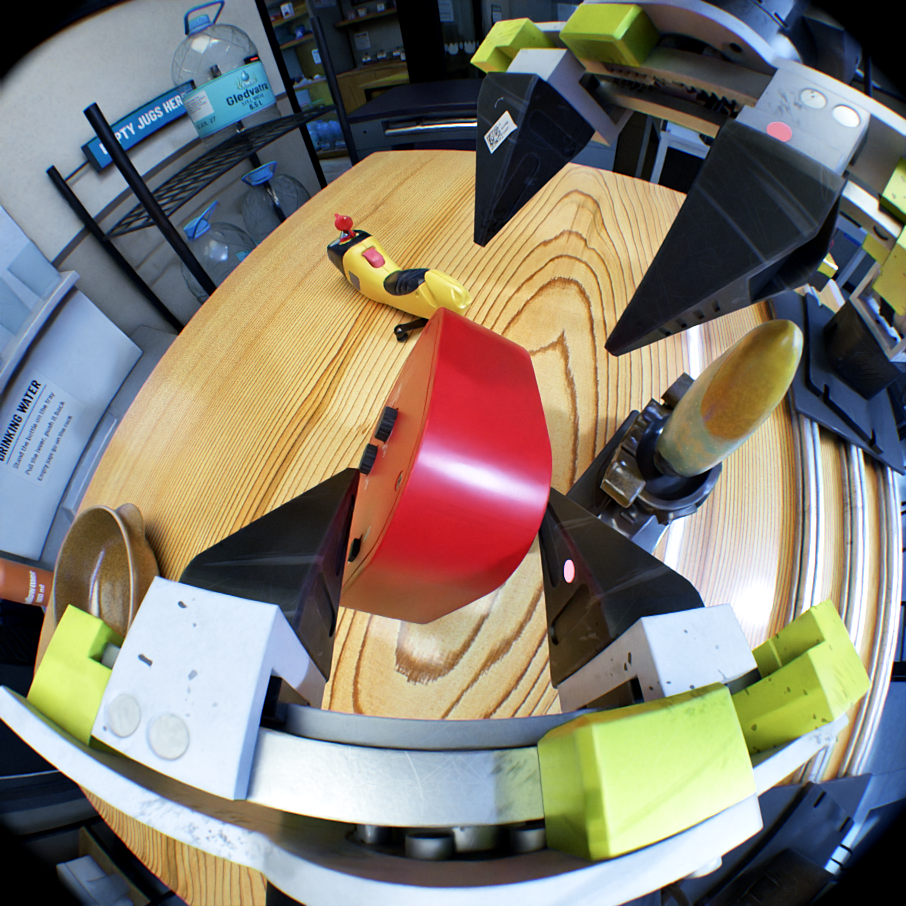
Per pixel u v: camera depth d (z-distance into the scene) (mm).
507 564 87
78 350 413
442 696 185
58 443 416
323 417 277
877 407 181
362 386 286
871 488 184
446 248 356
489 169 88
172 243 371
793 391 213
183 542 245
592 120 76
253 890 106
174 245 375
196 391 314
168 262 629
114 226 436
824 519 187
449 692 186
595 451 240
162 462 282
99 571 227
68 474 451
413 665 195
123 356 518
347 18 1411
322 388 290
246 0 290
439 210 398
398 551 80
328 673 68
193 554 239
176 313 717
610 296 302
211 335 349
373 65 1759
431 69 1016
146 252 558
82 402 453
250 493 257
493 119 78
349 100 2012
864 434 177
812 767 92
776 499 204
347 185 478
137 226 358
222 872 111
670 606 58
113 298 529
